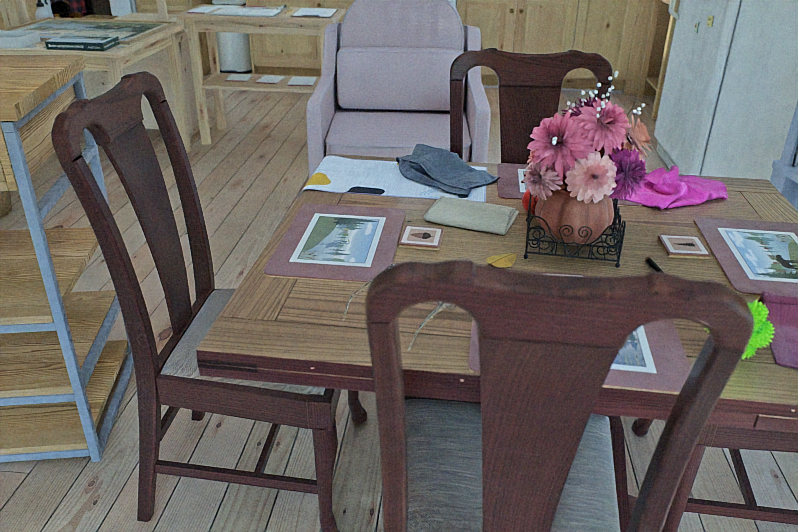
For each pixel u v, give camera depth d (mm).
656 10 5020
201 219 1715
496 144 4299
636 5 5122
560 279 745
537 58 1787
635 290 724
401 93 3091
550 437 916
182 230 3147
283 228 1429
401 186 1639
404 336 1089
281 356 1037
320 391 1448
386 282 754
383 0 3072
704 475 1864
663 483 917
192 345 1556
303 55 5533
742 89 3269
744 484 1595
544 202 1336
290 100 5122
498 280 739
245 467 1863
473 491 1191
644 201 1563
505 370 843
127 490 1785
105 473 1836
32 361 1844
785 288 1232
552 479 966
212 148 4147
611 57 5316
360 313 1146
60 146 1225
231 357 1047
